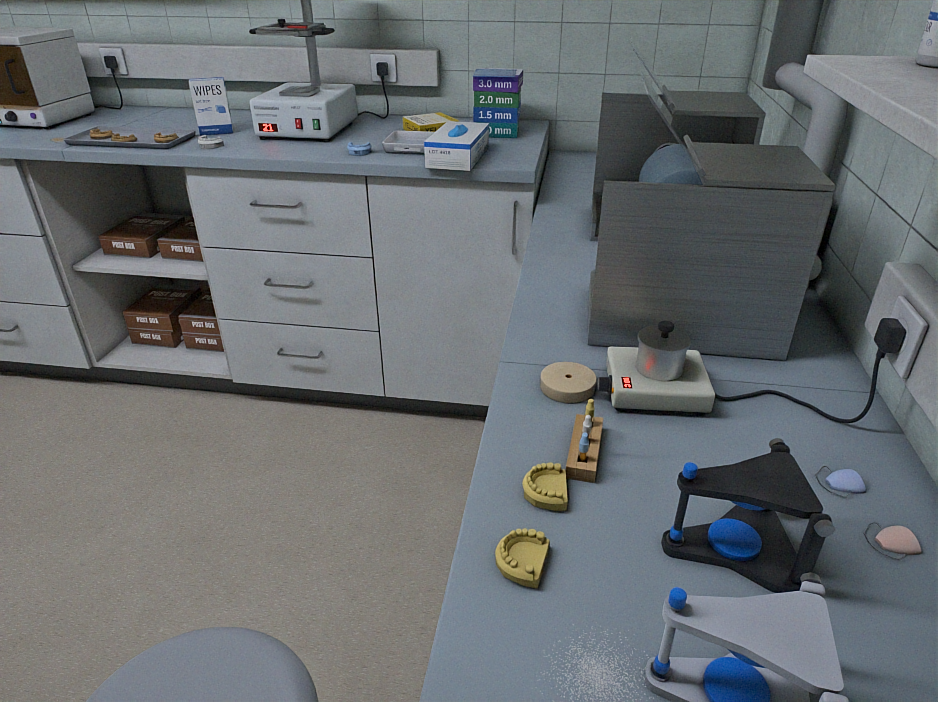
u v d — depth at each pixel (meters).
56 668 1.531
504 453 0.950
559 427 1.000
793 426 1.002
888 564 0.780
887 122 0.599
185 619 1.642
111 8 2.309
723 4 2.019
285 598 1.694
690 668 0.656
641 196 1.045
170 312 2.453
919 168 1.006
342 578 1.747
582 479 0.899
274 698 0.944
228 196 1.972
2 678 1.511
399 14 2.175
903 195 1.049
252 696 0.947
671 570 0.773
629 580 0.761
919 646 0.690
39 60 2.098
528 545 0.785
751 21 2.030
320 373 2.260
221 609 1.666
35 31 2.134
